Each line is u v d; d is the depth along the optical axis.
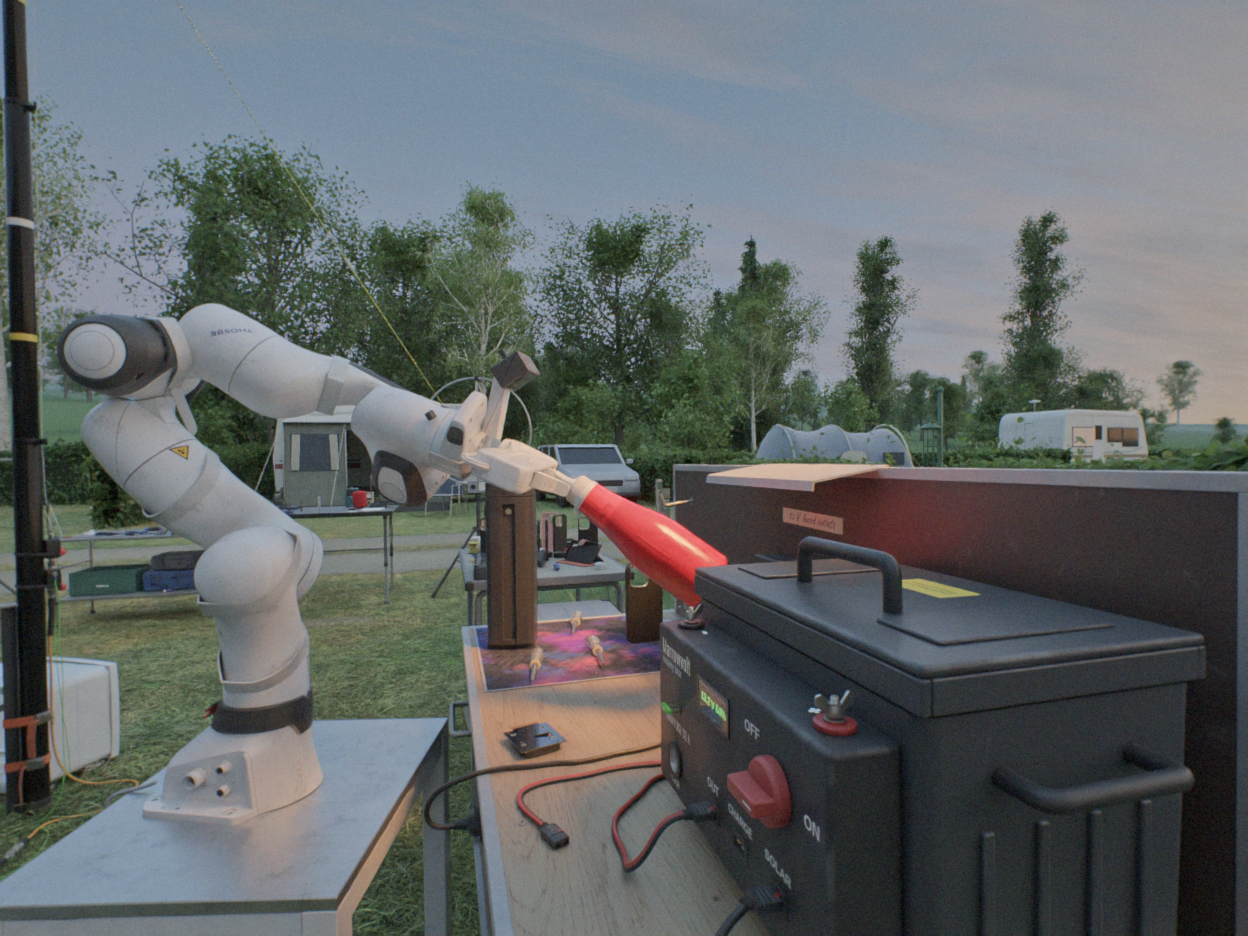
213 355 0.846
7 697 1.907
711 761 0.506
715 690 0.492
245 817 0.837
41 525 1.953
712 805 0.503
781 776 0.389
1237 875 0.413
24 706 1.923
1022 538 0.564
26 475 1.918
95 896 0.693
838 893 0.348
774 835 0.406
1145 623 0.421
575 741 0.775
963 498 0.628
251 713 0.861
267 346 0.867
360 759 1.006
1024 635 0.392
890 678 0.363
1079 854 0.376
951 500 0.642
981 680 0.349
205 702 2.836
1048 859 0.365
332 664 3.370
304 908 0.687
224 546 0.802
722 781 0.485
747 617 0.541
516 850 0.560
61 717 2.101
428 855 1.130
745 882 0.448
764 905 0.392
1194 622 0.436
